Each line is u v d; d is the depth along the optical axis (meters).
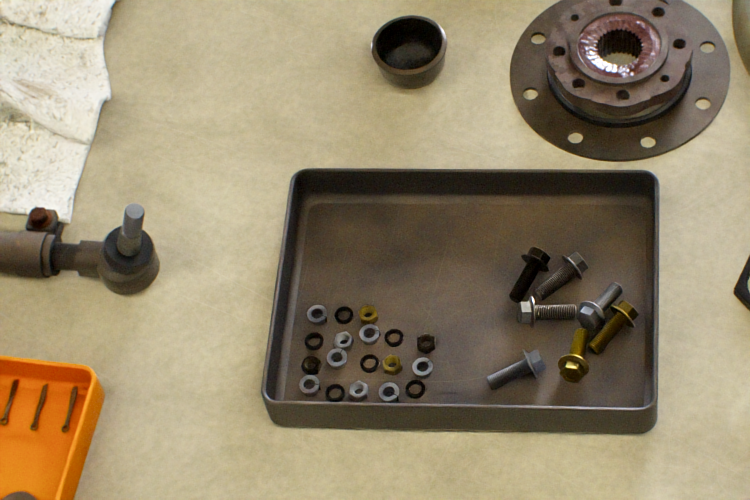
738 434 1.163
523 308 1.202
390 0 1.388
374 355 1.212
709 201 1.262
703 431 1.167
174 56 1.377
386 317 1.230
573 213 1.262
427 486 1.163
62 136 1.338
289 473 1.177
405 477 1.168
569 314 1.209
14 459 1.196
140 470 1.188
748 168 1.274
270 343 1.190
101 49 1.378
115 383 1.225
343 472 1.174
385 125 1.323
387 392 1.198
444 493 1.159
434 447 1.178
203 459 1.188
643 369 1.190
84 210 1.306
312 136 1.324
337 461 1.179
